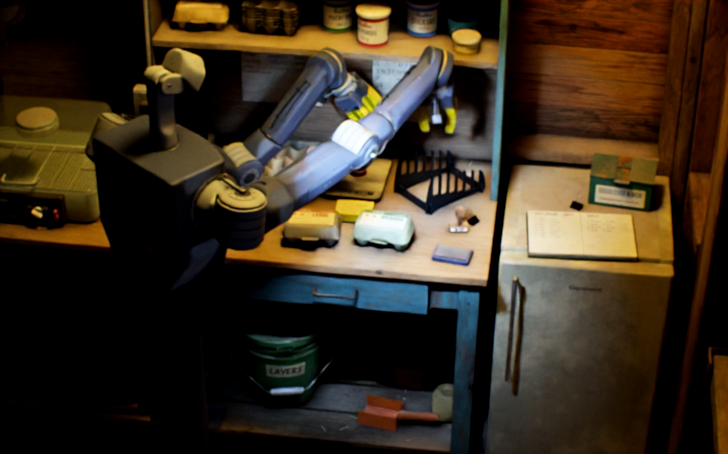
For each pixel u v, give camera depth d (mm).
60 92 4451
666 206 4144
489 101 4252
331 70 3819
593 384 4100
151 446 4549
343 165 3498
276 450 4538
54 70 4413
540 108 4357
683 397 3882
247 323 4290
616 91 4290
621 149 4334
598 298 3946
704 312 3691
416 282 3904
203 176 3278
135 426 4628
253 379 4366
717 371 3680
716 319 3697
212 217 3268
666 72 4214
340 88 3880
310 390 4395
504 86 4014
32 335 4588
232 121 4416
